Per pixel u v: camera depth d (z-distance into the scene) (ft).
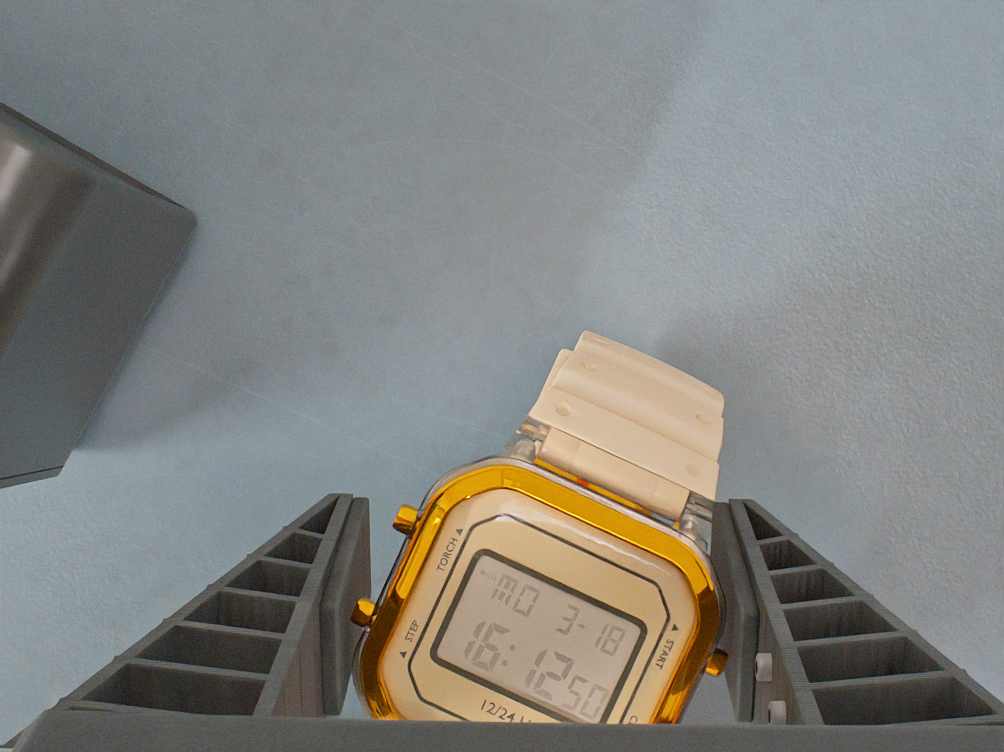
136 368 0.791
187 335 0.790
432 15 0.785
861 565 0.779
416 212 0.786
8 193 0.564
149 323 0.791
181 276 0.790
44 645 0.793
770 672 0.521
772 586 0.557
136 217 0.659
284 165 0.788
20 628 0.794
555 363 0.723
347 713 0.788
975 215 0.777
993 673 0.777
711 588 0.569
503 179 0.785
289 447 0.789
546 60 0.784
